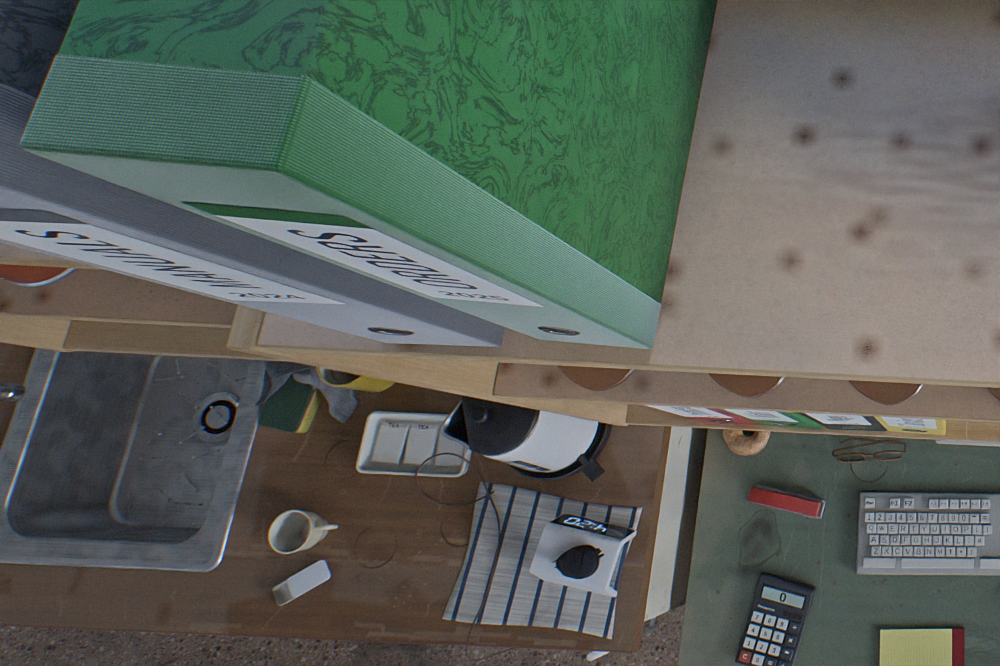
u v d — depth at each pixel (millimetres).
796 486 1653
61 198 283
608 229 480
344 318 474
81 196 290
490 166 358
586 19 432
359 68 279
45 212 290
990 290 586
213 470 1629
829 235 592
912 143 612
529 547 1456
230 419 1655
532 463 1381
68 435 1532
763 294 579
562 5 406
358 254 349
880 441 1657
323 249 346
